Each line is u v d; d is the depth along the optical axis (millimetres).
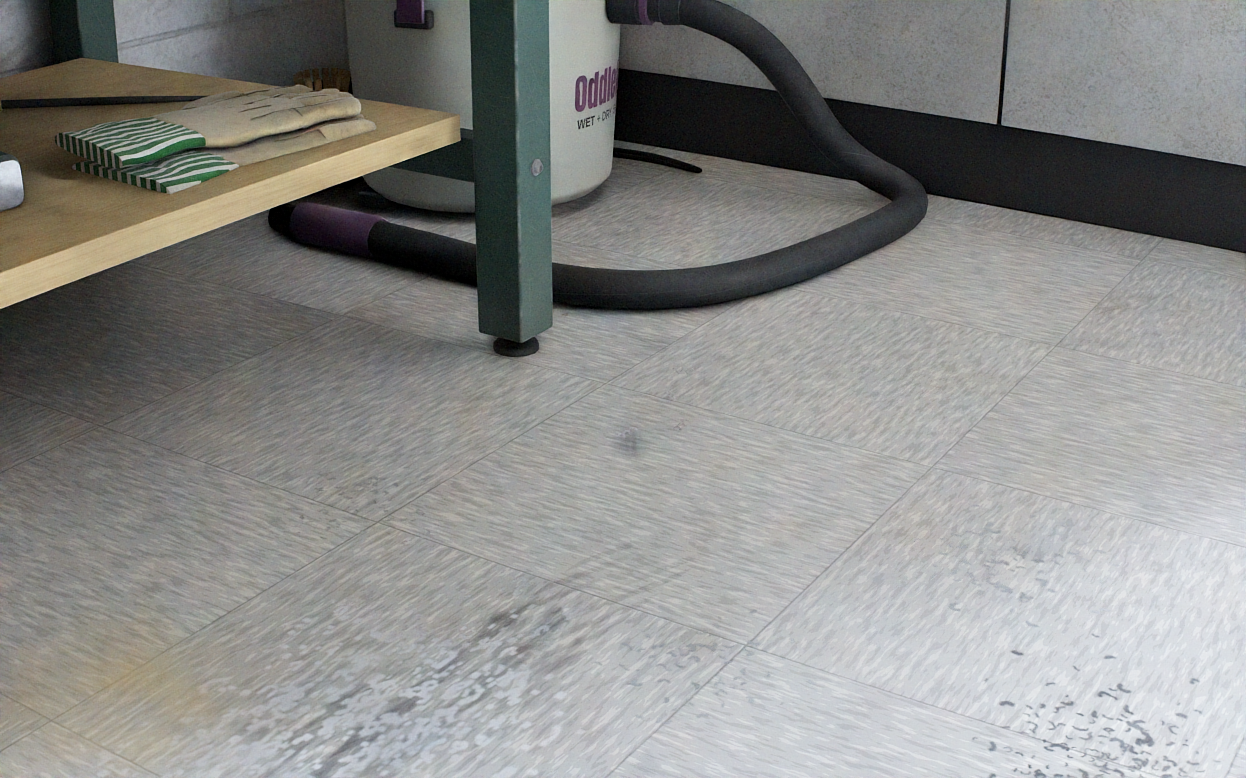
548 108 1397
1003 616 1055
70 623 1035
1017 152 1868
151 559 1116
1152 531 1162
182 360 1452
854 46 1932
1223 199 1752
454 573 1105
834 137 1853
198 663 996
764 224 1831
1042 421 1340
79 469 1245
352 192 1941
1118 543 1146
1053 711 953
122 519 1170
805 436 1311
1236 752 911
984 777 895
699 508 1195
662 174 2017
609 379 1417
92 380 1408
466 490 1220
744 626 1044
